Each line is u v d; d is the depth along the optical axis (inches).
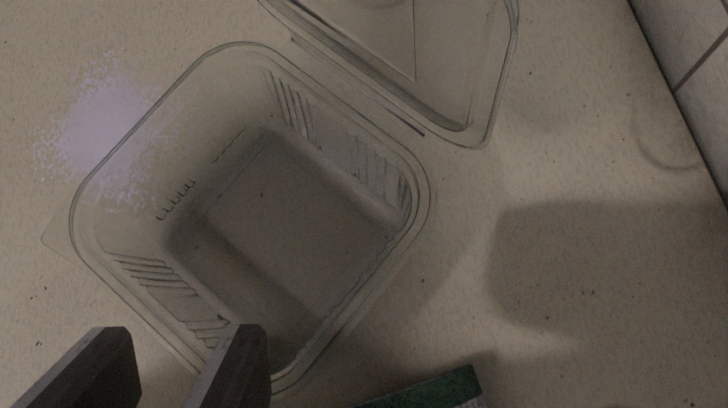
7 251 13.80
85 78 14.79
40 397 4.41
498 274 12.58
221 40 14.69
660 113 13.13
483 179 13.14
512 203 12.94
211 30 14.79
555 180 12.98
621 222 12.61
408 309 12.57
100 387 4.91
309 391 12.34
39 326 13.27
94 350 5.10
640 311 12.11
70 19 15.28
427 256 12.82
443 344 12.32
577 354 12.02
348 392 12.26
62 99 14.70
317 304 12.77
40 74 14.94
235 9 14.88
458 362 12.20
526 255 12.62
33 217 13.96
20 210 14.04
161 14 15.05
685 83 12.94
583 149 13.09
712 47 11.67
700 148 13.11
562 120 13.31
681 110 13.40
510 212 12.89
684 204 12.58
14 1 15.59
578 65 13.61
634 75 13.42
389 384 12.22
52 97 14.74
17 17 15.45
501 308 12.39
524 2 14.15
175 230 13.51
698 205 12.54
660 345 11.91
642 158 12.91
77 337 13.12
